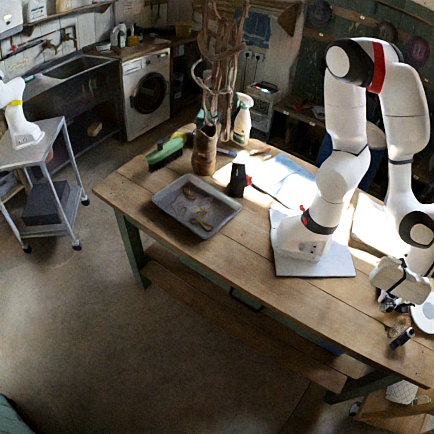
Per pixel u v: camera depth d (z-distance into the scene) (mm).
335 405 1270
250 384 1360
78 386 1225
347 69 472
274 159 1296
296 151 2675
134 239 1339
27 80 1755
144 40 2466
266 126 2836
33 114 1622
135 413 1184
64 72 2082
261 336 1326
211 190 1117
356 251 1000
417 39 1472
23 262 1692
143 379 1323
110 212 2079
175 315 1603
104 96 2132
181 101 3233
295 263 936
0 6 1031
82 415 1114
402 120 455
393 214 610
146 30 2675
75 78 1772
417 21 1460
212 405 1266
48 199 1684
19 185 1897
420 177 1992
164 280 1491
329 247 972
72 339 1407
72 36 1989
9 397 1050
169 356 1433
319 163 2002
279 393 1328
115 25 2289
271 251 973
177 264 1566
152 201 1083
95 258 1800
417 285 625
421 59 1549
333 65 491
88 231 1942
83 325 1479
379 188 2408
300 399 1304
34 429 968
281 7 1999
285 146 2714
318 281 905
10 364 1196
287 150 2691
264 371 1414
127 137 2660
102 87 2058
